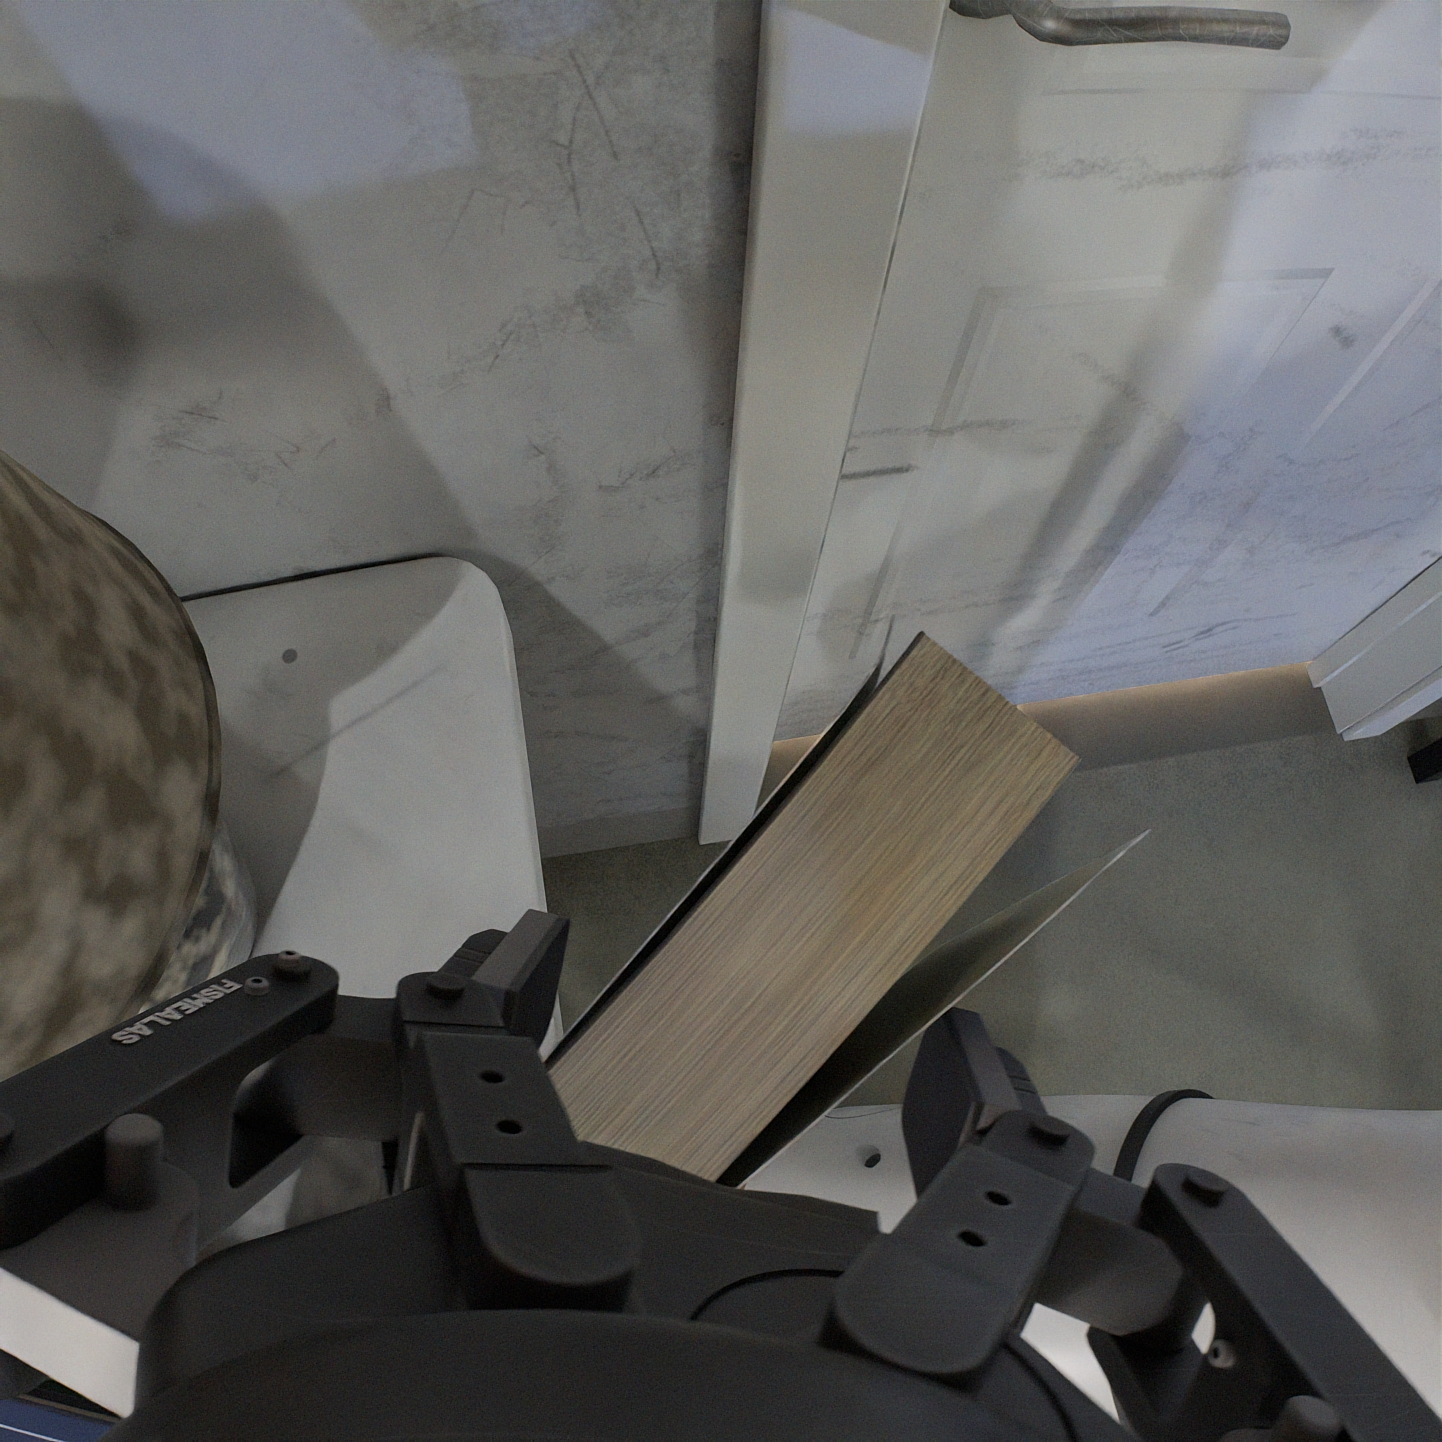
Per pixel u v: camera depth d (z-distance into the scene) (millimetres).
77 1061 96
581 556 647
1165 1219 108
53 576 272
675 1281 84
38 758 256
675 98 348
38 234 357
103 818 283
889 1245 80
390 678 589
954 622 1052
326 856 561
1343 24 417
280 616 606
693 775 1088
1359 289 614
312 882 557
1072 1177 110
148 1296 78
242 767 579
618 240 411
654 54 330
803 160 366
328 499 552
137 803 297
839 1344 70
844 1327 69
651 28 320
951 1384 66
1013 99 467
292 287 408
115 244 370
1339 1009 1192
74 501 515
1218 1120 281
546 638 746
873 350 645
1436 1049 1165
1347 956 1210
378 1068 125
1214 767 1295
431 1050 103
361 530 585
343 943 546
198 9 287
